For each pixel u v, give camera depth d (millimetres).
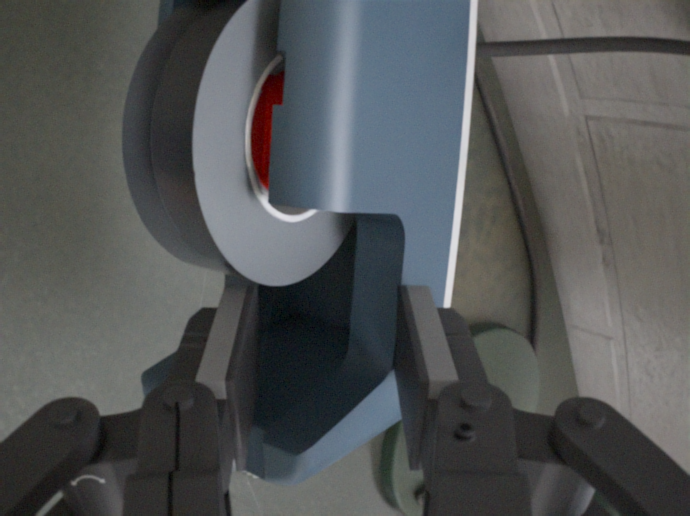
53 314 225
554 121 357
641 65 277
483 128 350
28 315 218
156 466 76
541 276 416
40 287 219
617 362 453
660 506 65
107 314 239
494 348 372
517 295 402
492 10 336
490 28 348
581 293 438
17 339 216
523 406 393
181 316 260
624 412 484
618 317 421
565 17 298
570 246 417
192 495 66
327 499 335
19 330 216
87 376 238
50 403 87
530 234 386
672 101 273
